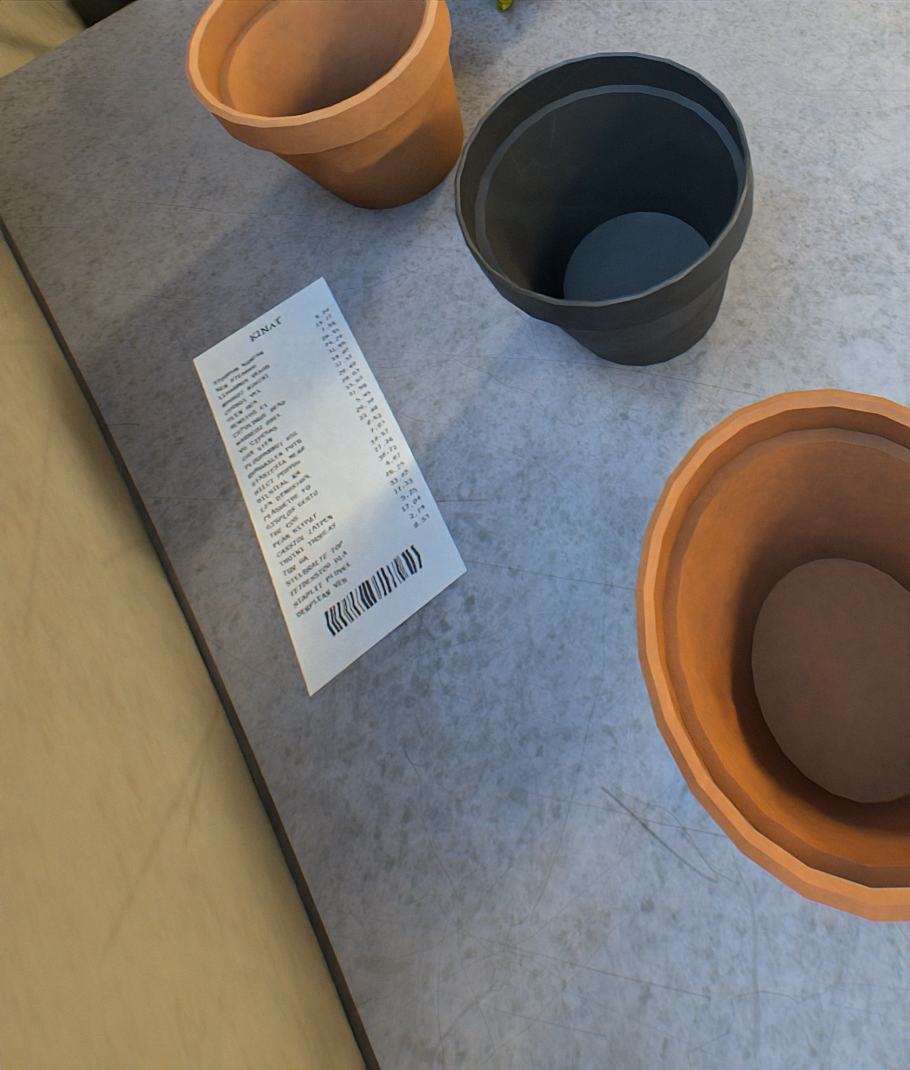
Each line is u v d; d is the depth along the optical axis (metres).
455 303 0.445
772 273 0.427
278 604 0.382
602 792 0.331
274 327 0.453
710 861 0.317
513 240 0.395
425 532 0.387
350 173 0.441
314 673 0.366
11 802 0.245
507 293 0.342
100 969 0.237
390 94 0.403
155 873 0.275
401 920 0.323
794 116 0.475
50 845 0.247
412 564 0.381
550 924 0.316
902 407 0.287
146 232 0.500
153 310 0.471
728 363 0.406
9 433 0.367
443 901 0.324
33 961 0.222
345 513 0.397
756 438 0.302
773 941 0.305
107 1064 0.222
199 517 0.408
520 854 0.326
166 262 0.487
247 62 0.458
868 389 0.391
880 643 0.336
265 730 0.359
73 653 0.307
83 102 0.564
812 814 0.280
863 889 0.230
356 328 0.446
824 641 0.339
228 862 0.309
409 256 0.464
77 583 0.336
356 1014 0.314
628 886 0.317
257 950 0.295
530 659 0.356
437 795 0.339
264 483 0.410
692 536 0.294
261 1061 0.267
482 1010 0.309
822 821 0.278
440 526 0.387
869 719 0.325
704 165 0.403
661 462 0.387
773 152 0.464
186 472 0.420
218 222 0.496
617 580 0.365
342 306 0.454
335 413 0.423
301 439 0.419
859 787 0.316
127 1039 0.231
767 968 0.303
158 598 0.380
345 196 0.472
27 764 0.258
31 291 0.494
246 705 0.365
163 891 0.273
